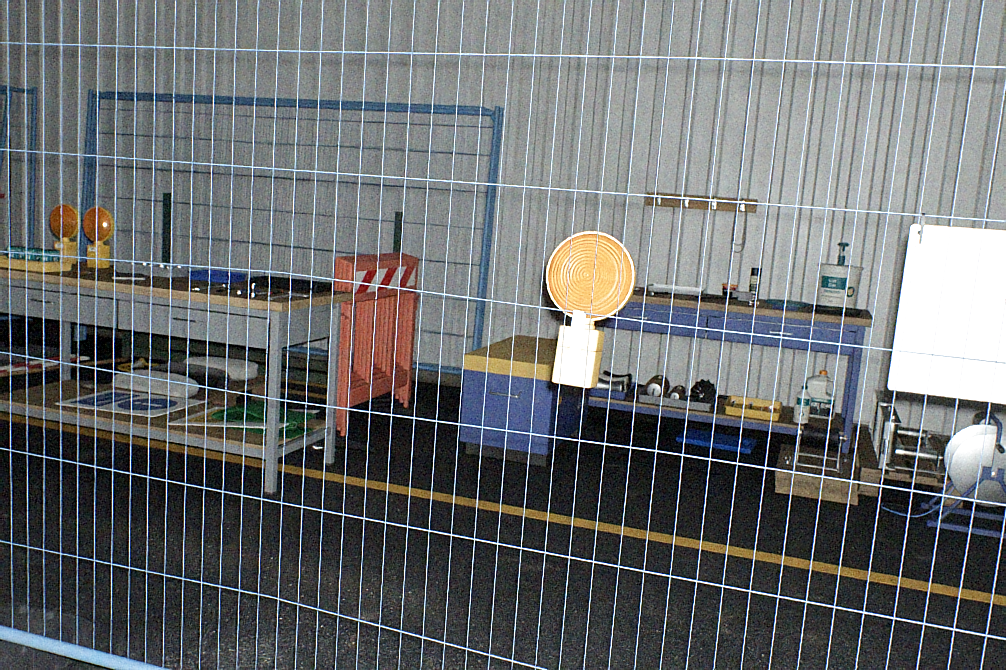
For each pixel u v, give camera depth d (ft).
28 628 7.784
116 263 15.313
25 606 8.627
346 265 15.936
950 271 5.293
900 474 15.488
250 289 13.348
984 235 5.215
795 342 17.217
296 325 13.825
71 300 14.250
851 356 18.596
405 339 19.040
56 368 20.191
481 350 16.539
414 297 18.572
